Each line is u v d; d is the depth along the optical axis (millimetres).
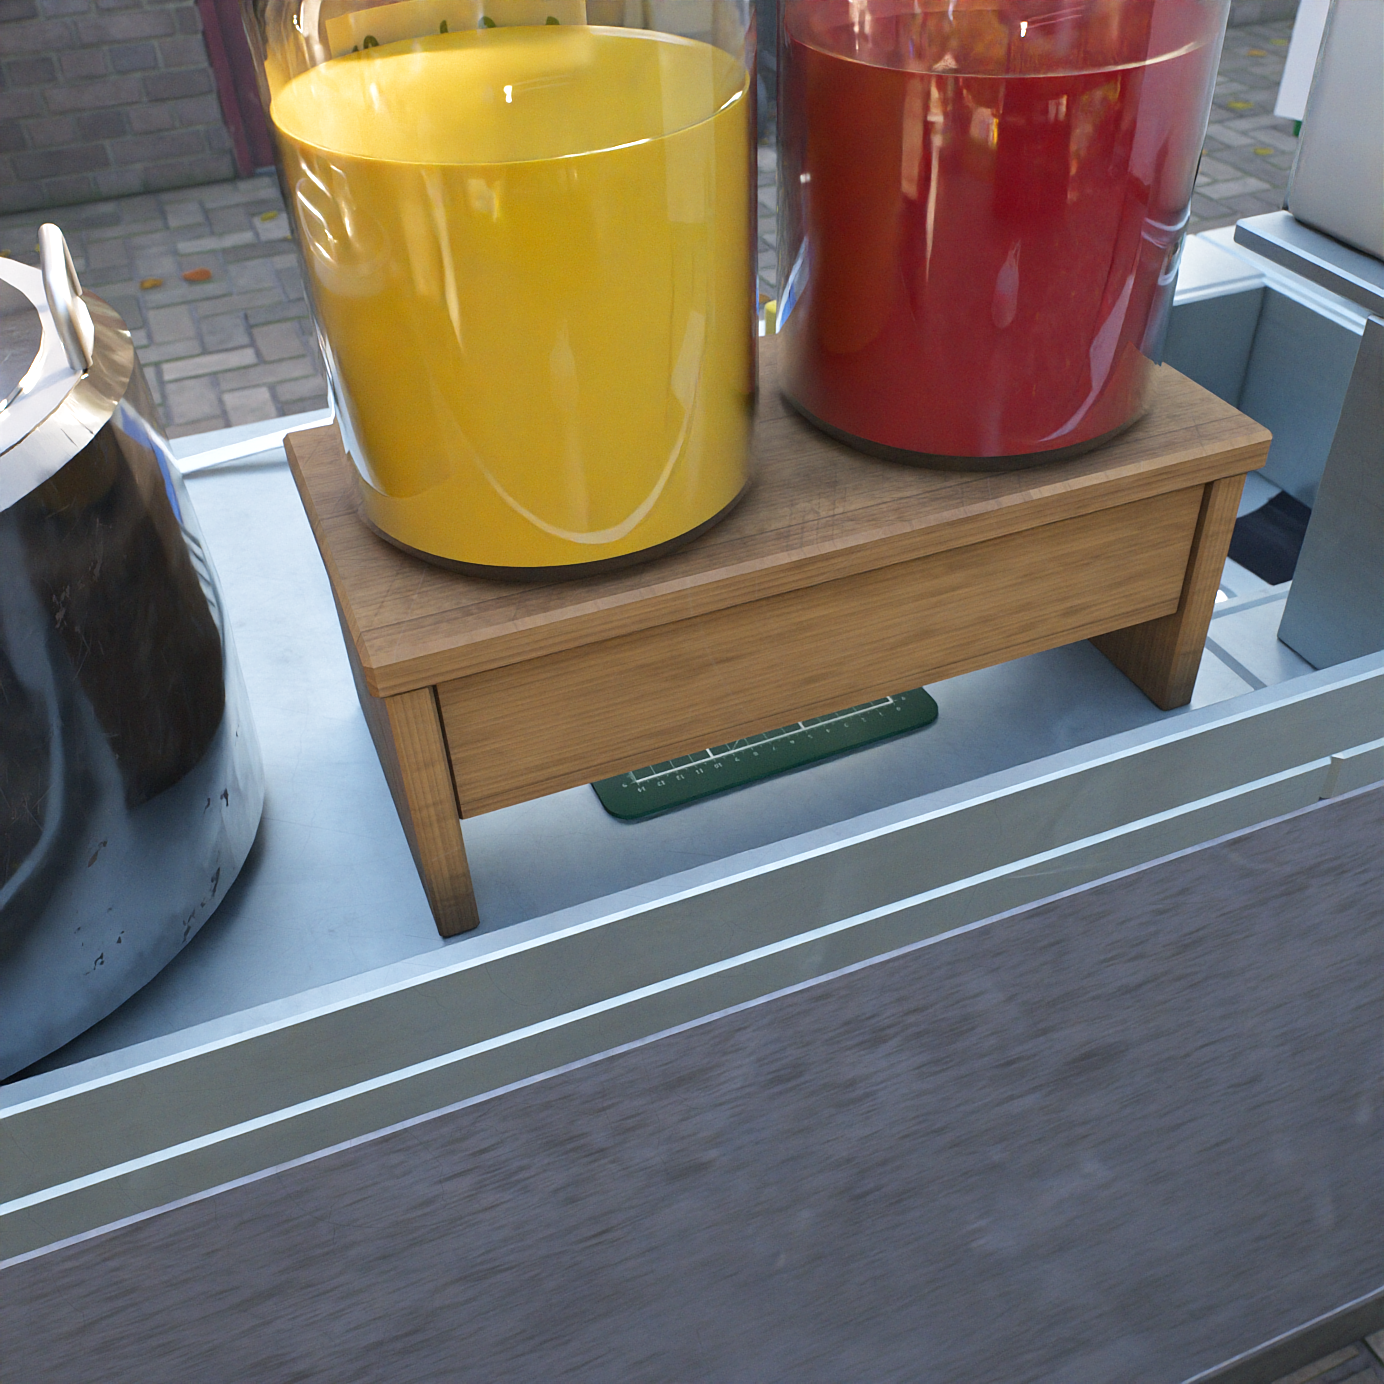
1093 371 559
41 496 456
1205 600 665
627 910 547
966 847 605
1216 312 1117
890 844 583
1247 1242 1026
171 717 535
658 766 681
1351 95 635
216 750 576
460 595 528
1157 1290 1013
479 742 551
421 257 447
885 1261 815
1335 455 676
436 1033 543
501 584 533
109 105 3719
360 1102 550
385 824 659
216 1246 570
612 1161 644
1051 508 582
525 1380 734
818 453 604
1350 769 689
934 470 590
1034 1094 764
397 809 651
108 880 523
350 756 698
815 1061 660
